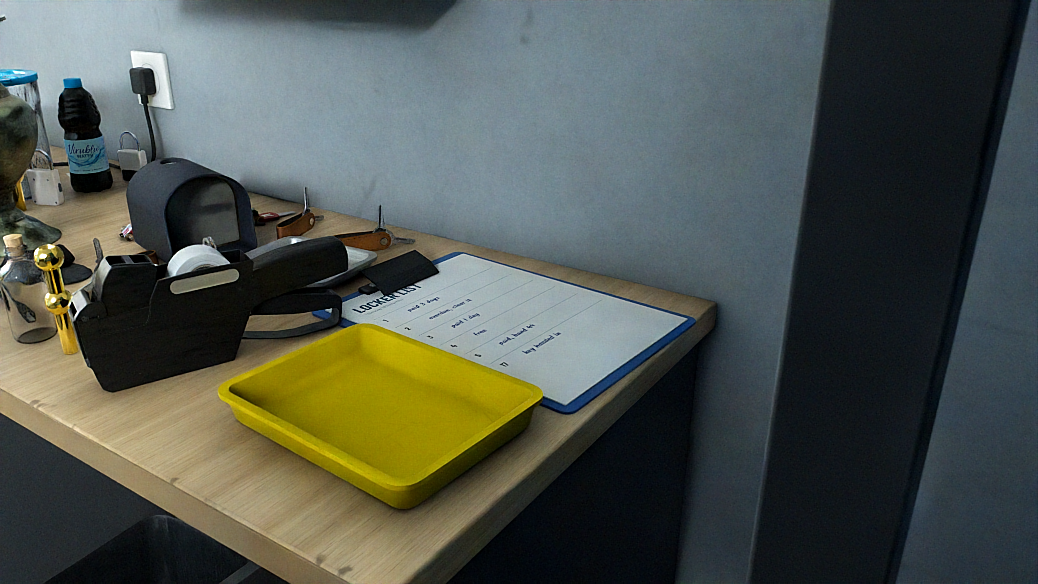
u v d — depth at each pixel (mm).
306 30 1068
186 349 708
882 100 144
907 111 143
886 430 164
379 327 733
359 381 696
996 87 134
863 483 170
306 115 1120
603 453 718
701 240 852
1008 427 741
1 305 849
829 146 152
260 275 730
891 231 151
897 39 140
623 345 759
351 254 954
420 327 793
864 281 156
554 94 893
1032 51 639
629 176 875
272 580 1120
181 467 587
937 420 775
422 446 606
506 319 811
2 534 1393
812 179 156
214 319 713
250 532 528
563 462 629
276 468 587
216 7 1151
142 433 628
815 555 182
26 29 1450
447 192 1024
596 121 875
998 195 685
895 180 147
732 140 799
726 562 969
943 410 769
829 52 147
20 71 1210
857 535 175
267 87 1145
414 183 1050
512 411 603
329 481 573
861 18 142
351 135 1084
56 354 748
